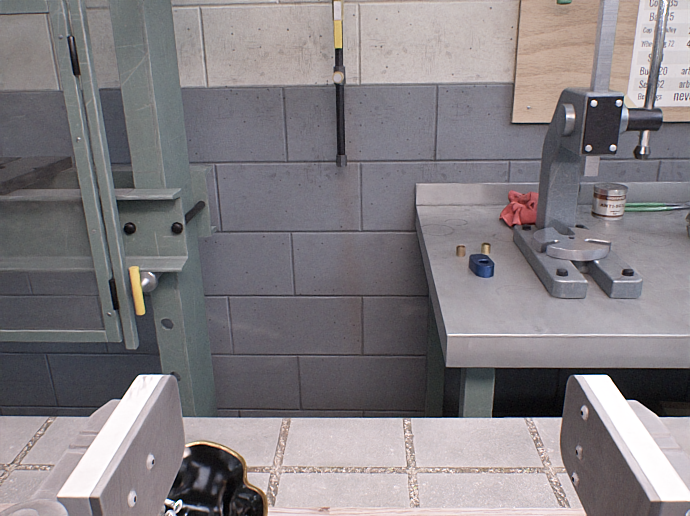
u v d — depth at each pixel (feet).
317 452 2.569
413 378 5.978
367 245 5.500
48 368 6.117
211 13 4.848
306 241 5.511
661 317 3.097
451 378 5.960
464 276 3.675
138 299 3.410
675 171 5.144
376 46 4.887
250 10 4.828
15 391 6.236
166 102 3.581
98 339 3.606
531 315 3.148
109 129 5.218
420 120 5.082
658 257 3.925
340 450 2.579
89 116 3.158
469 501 2.281
